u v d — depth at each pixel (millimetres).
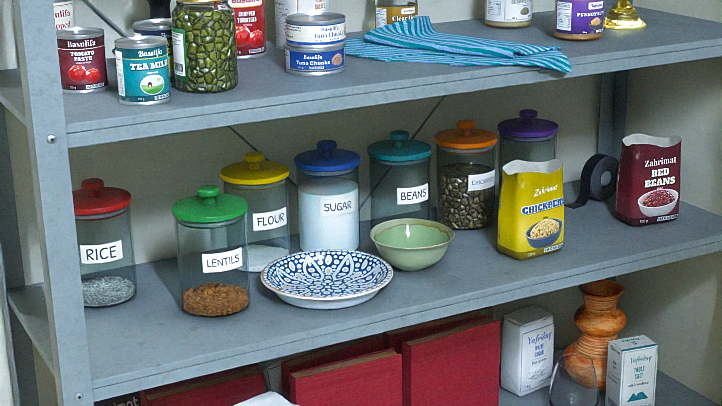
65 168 1379
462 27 1965
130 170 1842
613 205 2113
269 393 1790
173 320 1653
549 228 1862
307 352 1963
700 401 2145
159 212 1886
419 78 1586
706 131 2096
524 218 1827
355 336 1653
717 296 2140
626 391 2076
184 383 1811
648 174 1970
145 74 1439
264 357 1589
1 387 1838
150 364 1519
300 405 1820
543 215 1846
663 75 2172
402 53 1733
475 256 1876
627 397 2080
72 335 1441
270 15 1884
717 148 2078
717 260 2125
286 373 1855
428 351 1931
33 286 1784
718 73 2046
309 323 1635
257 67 1669
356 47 1785
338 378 1839
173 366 1526
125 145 1827
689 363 2239
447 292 1735
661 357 2310
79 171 1803
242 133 1918
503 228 1862
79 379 1462
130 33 1781
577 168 2286
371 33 1807
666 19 2010
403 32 1847
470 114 2127
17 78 1622
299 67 1609
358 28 1968
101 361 1529
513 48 1693
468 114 2125
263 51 1749
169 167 1873
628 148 1978
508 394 2183
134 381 1504
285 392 1870
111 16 1760
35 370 1858
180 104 1455
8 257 1767
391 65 1668
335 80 1576
